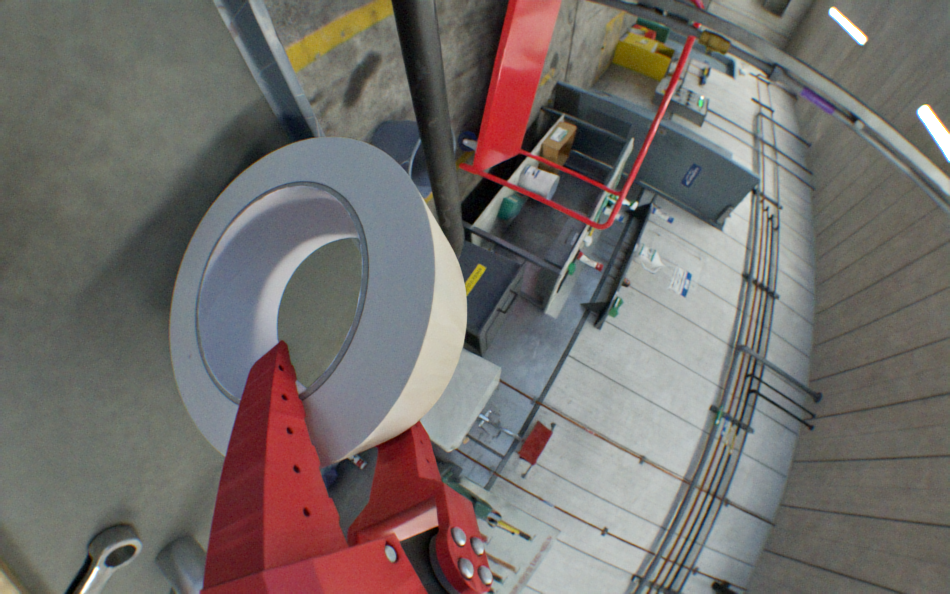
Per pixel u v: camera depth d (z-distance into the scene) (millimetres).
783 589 1231
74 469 73
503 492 2023
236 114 98
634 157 2873
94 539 82
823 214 2736
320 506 56
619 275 2517
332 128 1009
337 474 2075
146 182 78
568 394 2282
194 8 59
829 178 2730
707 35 669
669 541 1722
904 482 862
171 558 132
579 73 3089
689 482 1956
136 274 88
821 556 1133
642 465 2042
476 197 2495
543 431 2096
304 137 126
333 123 1000
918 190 1307
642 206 2726
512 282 1861
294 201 111
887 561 717
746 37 597
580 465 2075
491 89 1476
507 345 2445
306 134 122
